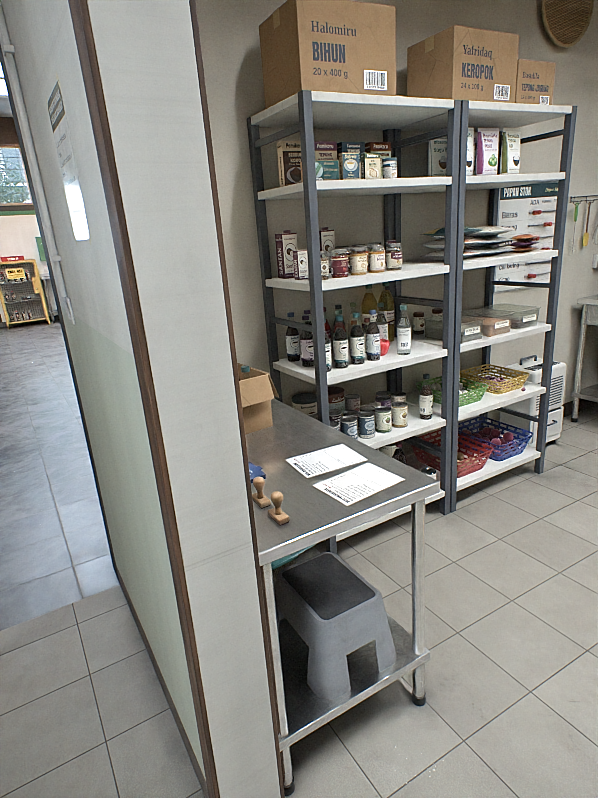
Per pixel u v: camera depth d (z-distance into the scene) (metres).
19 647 2.011
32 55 1.216
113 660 1.909
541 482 2.922
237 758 1.219
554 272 2.664
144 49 0.779
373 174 2.078
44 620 2.142
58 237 1.552
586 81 3.081
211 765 1.183
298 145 2.067
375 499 1.337
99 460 1.952
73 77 0.910
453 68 2.135
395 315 2.722
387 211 2.538
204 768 1.257
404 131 2.522
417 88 2.307
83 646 1.987
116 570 2.329
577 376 3.609
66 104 1.013
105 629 2.064
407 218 2.655
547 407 2.896
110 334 1.166
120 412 1.286
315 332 2.010
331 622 1.431
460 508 2.719
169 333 0.897
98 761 1.550
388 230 2.561
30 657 1.958
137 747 1.581
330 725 1.599
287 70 1.877
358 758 1.498
